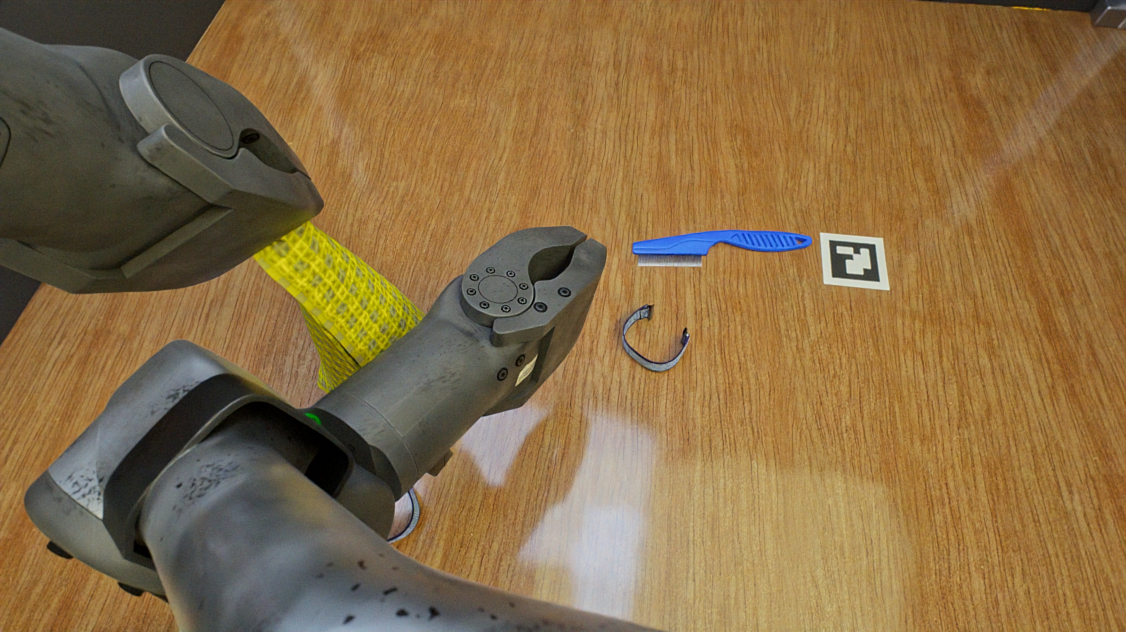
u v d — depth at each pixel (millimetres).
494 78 773
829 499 516
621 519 514
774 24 804
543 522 515
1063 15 794
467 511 521
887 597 479
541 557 502
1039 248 627
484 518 518
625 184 685
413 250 651
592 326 601
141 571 181
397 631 86
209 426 172
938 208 655
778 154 698
